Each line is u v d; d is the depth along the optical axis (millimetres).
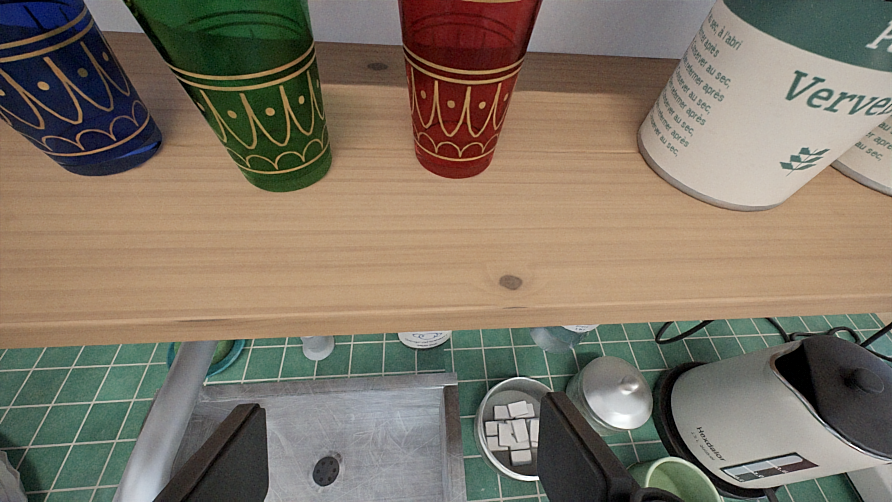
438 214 167
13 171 161
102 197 157
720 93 156
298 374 519
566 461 98
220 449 85
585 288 150
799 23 127
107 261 139
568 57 271
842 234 182
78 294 130
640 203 183
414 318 142
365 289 141
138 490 188
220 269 141
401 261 150
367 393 517
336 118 204
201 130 188
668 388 532
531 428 478
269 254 147
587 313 151
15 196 153
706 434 445
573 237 166
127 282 135
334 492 562
